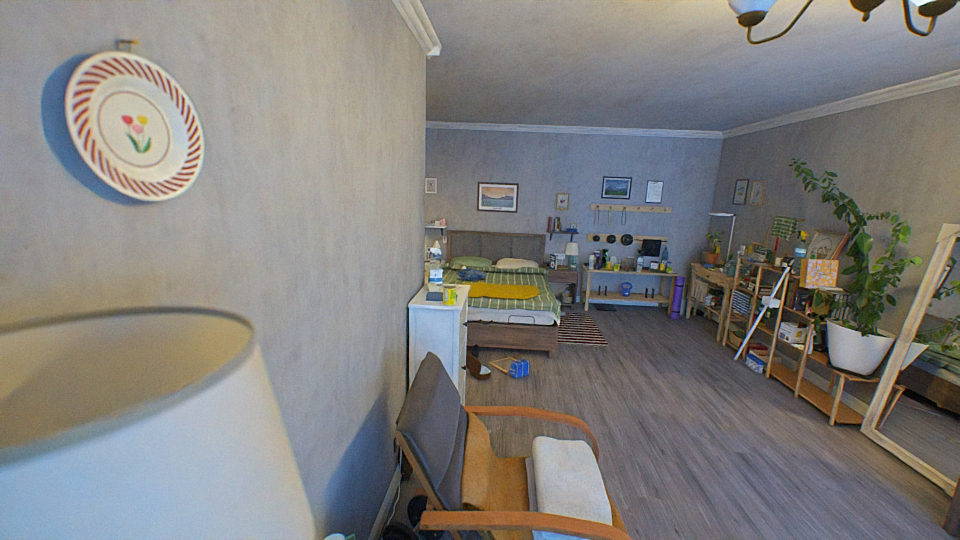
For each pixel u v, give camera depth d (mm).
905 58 2323
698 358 4016
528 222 5669
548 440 1768
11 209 430
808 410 3111
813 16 1840
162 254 622
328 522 1301
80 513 224
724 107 3798
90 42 501
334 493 1338
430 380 1518
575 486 1517
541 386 3313
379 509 1878
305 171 1044
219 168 734
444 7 1907
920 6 1023
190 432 273
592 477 1556
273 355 939
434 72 3021
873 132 3110
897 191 2895
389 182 1780
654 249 5539
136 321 429
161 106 599
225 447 298
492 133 5443
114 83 524
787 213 4022
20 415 389
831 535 1957
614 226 5618
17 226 436
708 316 5311
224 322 435
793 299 3419
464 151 5511
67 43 475
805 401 3248
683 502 2128
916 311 2624
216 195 730
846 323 2928
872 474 2409
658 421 2875
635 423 2838
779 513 2081
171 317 438
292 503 379
